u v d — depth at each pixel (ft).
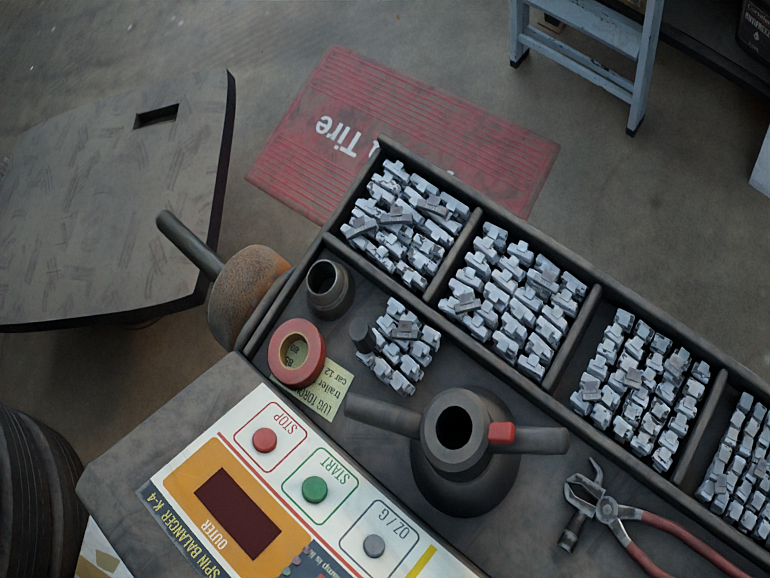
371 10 6.991
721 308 4.928
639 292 5.141
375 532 2.098
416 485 2.313
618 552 2.068
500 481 2.166
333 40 6.936
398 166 2.798
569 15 5.275
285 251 6.020
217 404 2.360
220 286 3.162
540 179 5.714
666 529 2.023
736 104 5.593
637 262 5.242
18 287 5.294
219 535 1.992
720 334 4.852
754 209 5.172
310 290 2.561
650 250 5.255
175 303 4.891
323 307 2.580
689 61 5.880
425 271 2.652
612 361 2.317
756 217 5.141
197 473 2.138
